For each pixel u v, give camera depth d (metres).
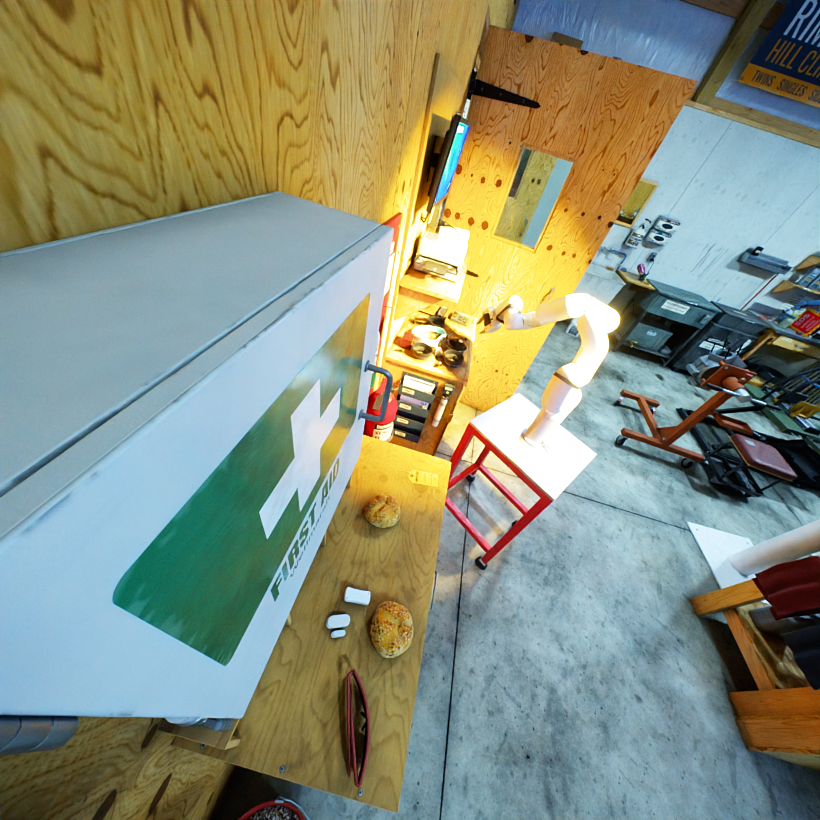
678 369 4.296
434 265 1.240
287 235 0.256
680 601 1.878
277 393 0.189
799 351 3.820
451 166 1.100
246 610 0.253
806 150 3.120
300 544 0.367
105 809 0.385
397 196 0.840
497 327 1.463
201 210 0.253
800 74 2.820
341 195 0.507
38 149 0.156
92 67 0.167
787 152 3.154
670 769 1.317
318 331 0.223
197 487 0.140
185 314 0.152
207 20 0.217
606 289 3.823
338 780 0.521
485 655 1.456
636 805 1.218
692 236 3.750
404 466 1.011
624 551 2.040
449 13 0.793
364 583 0.741
